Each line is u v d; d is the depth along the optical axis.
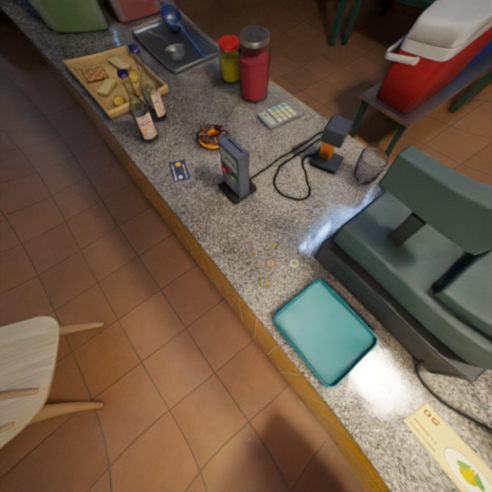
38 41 1.125
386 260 0.501
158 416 1.305
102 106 0.945
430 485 0.500
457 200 0.371
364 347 0.585
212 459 1.226
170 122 0.939
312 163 0.824
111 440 1.273
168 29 1.220
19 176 2.035
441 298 0.455
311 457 1.225
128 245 1.749
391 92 1.677
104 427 1.294
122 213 1.866
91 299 1.585
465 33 1.403
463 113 2.251
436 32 1.445
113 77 1.058
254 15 3.102
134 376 1.390
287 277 0.666
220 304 1.558
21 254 1.732
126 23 1.229
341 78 2.550
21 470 1.277
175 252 1.719
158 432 1.275
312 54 2.747
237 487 1.189
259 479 1.197
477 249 0.393
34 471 1.269
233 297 1.093
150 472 1.220
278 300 0.640
